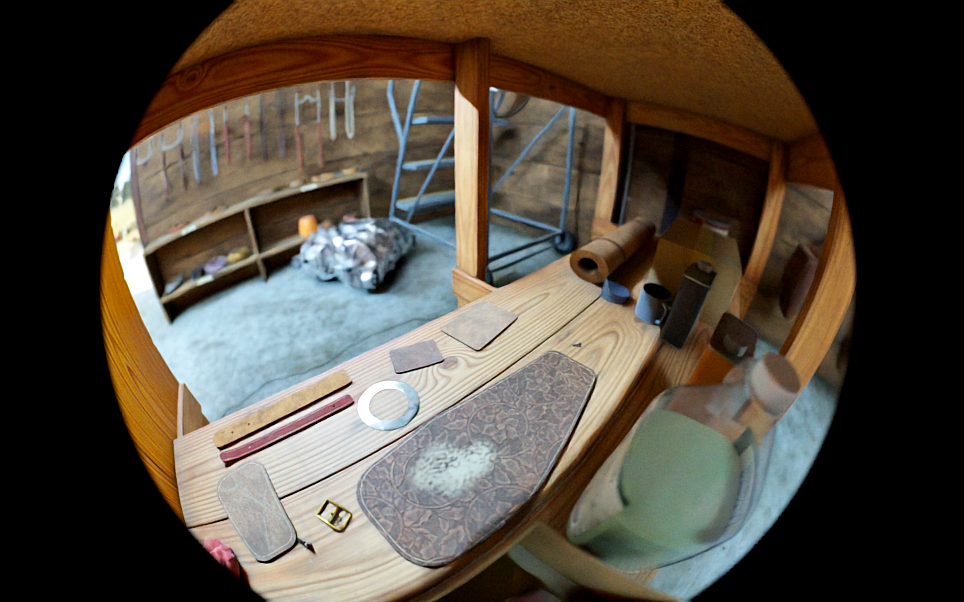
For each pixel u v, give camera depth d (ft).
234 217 3.863
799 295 1.587
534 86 2.483
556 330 1.877
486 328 1.874
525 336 1.825
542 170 5.369
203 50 0.496
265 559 0.469
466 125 2.030
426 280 4.450
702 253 1.751
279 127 3.699
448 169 6.890
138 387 0.601
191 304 3.597
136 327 0.767
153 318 3.025
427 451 1.104
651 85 2.148
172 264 3.070
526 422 1.247
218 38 0.493
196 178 2.959
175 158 2.418
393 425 1.223
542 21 1.189
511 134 5.559
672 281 2.015
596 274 2.373
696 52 0.931
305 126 4.142
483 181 2.224
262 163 3.872
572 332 1.855
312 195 4.886
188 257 3.335
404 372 1.532
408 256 5.232
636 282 2.470
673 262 1.958
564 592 0.526
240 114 3.087
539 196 5.677
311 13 0.755
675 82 1.744
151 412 0.647
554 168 5.146
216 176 3.272
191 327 3.031
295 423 1.139
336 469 0.978
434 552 0.701
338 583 0.508
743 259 2.989
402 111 5.366
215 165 3.034
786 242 2.280
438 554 0.695
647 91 2.466
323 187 4.981
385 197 6.067
